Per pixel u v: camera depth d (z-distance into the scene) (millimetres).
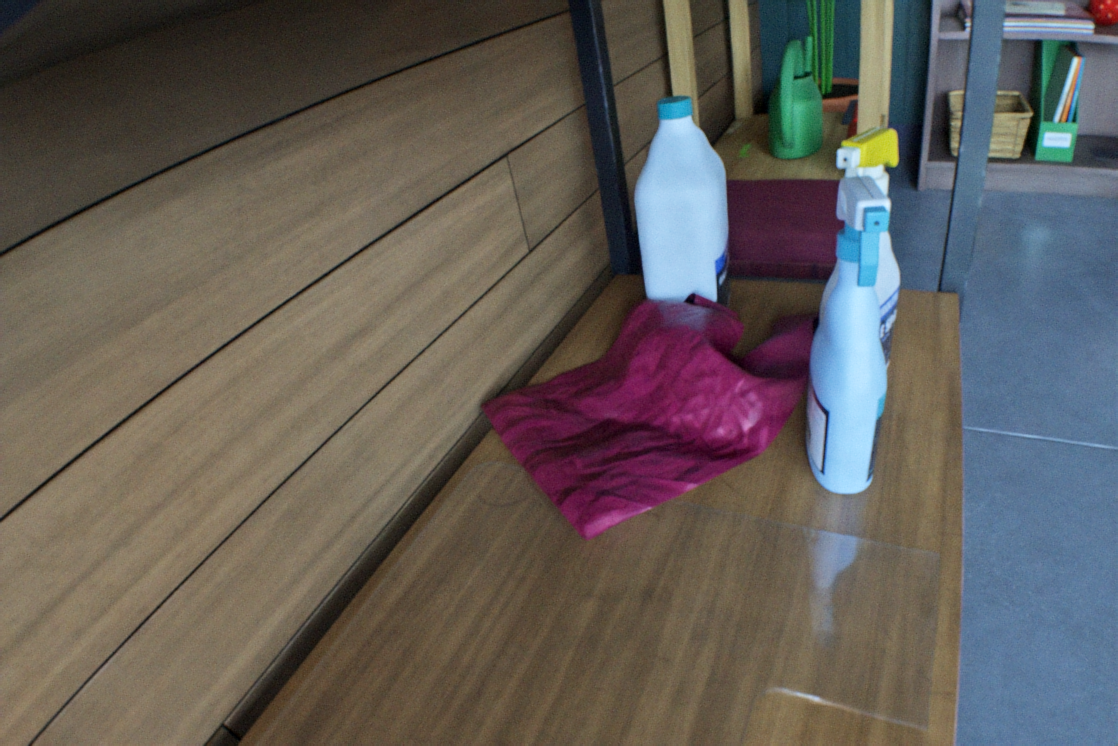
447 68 666
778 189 1102
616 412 731
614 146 920
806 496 590
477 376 795
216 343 473
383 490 667
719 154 1446
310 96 516
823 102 1670
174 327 440
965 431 949
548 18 832
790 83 1209
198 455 471
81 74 351
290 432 549
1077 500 801
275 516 545
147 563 440
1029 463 871
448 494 684
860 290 499
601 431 712
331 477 599
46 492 371
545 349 945
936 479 575
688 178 732
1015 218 1488
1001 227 1462
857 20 1786
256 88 469
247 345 499
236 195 470
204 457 476
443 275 710
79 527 392
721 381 672
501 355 839
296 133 510
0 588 346
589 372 819
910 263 1394
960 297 823
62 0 114
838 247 490
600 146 923
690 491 622
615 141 921
